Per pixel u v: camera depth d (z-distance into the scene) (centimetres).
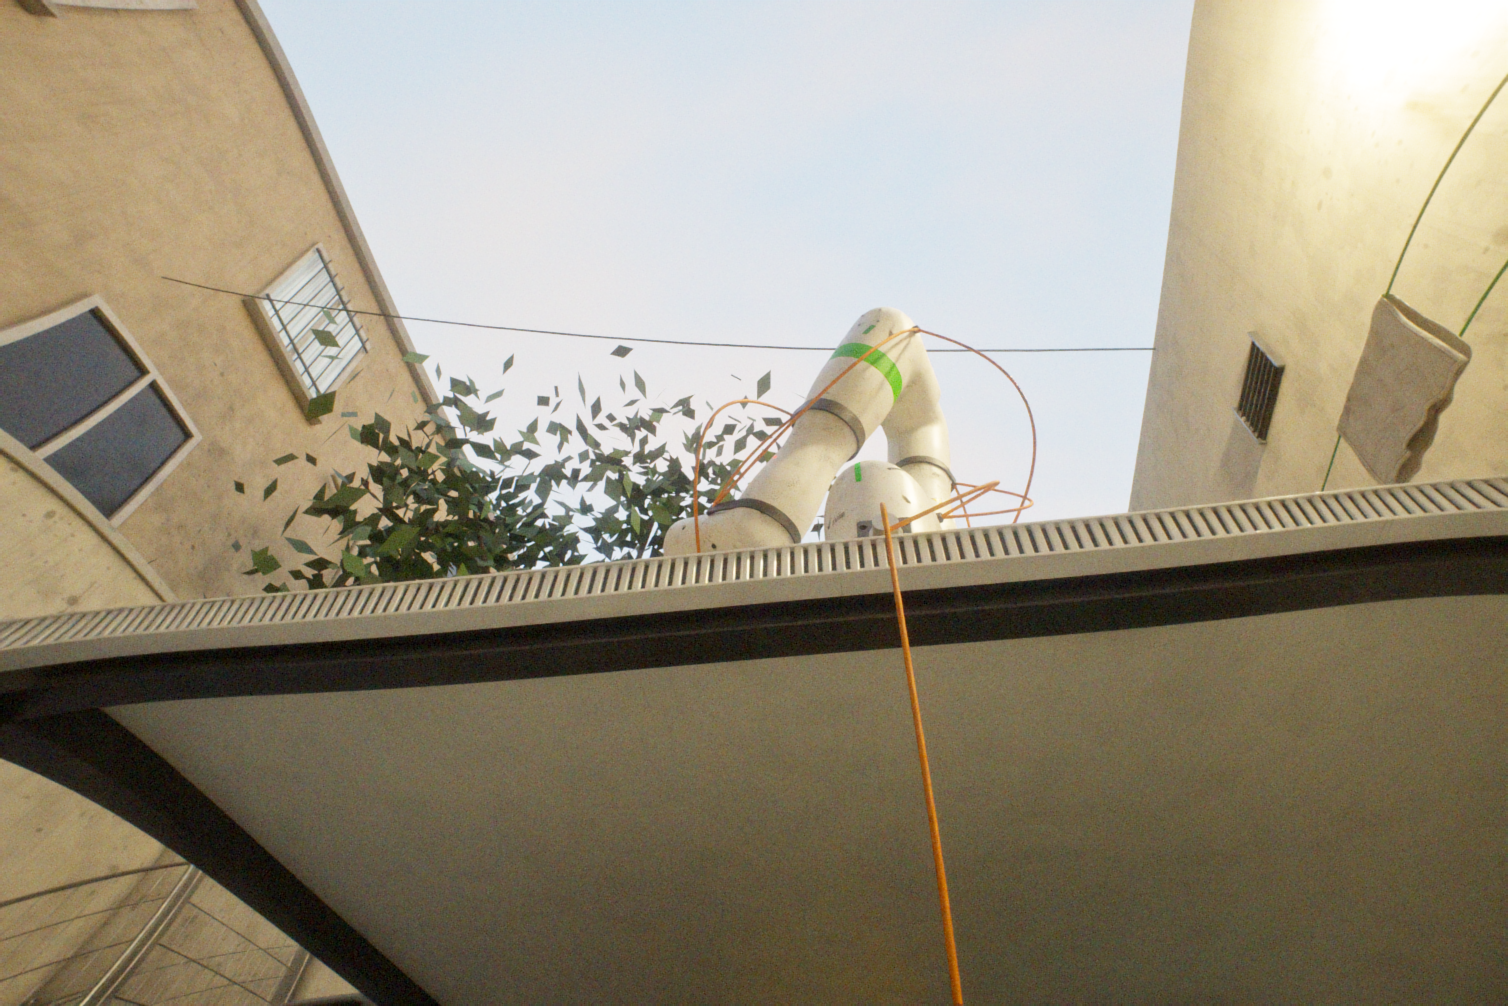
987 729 88.7
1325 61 204.6
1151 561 68.5
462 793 98.7
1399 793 97.3
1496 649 79.7
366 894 118.8
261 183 603.2
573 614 73.6
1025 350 346.4
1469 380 170.0
